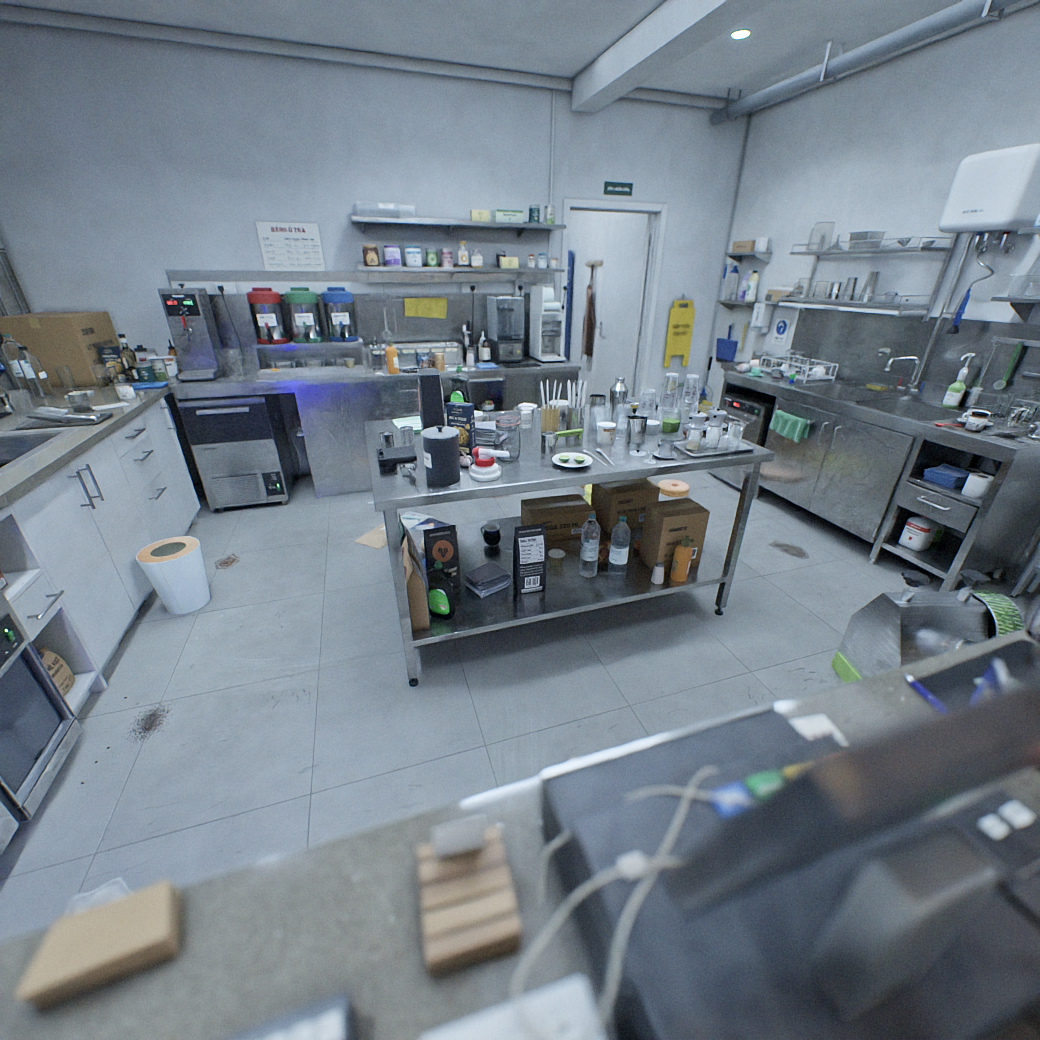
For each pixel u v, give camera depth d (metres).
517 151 3.611
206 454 3.247
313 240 3.453
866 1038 0.364
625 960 0.408
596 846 0.484
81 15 2.660
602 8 2.558
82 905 1.325
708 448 2.084
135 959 0.500
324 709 1.922
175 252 3.251
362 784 1.642
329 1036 0.424
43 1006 0.481
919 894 0.310
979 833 0.532
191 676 2.073
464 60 3.201
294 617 2.430
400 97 3.265
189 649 2.220
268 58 2.988
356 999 0.487
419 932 0.537
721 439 2.198
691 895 0.307
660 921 0.429
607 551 2.434
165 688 2.013
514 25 2.742
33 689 1.602
